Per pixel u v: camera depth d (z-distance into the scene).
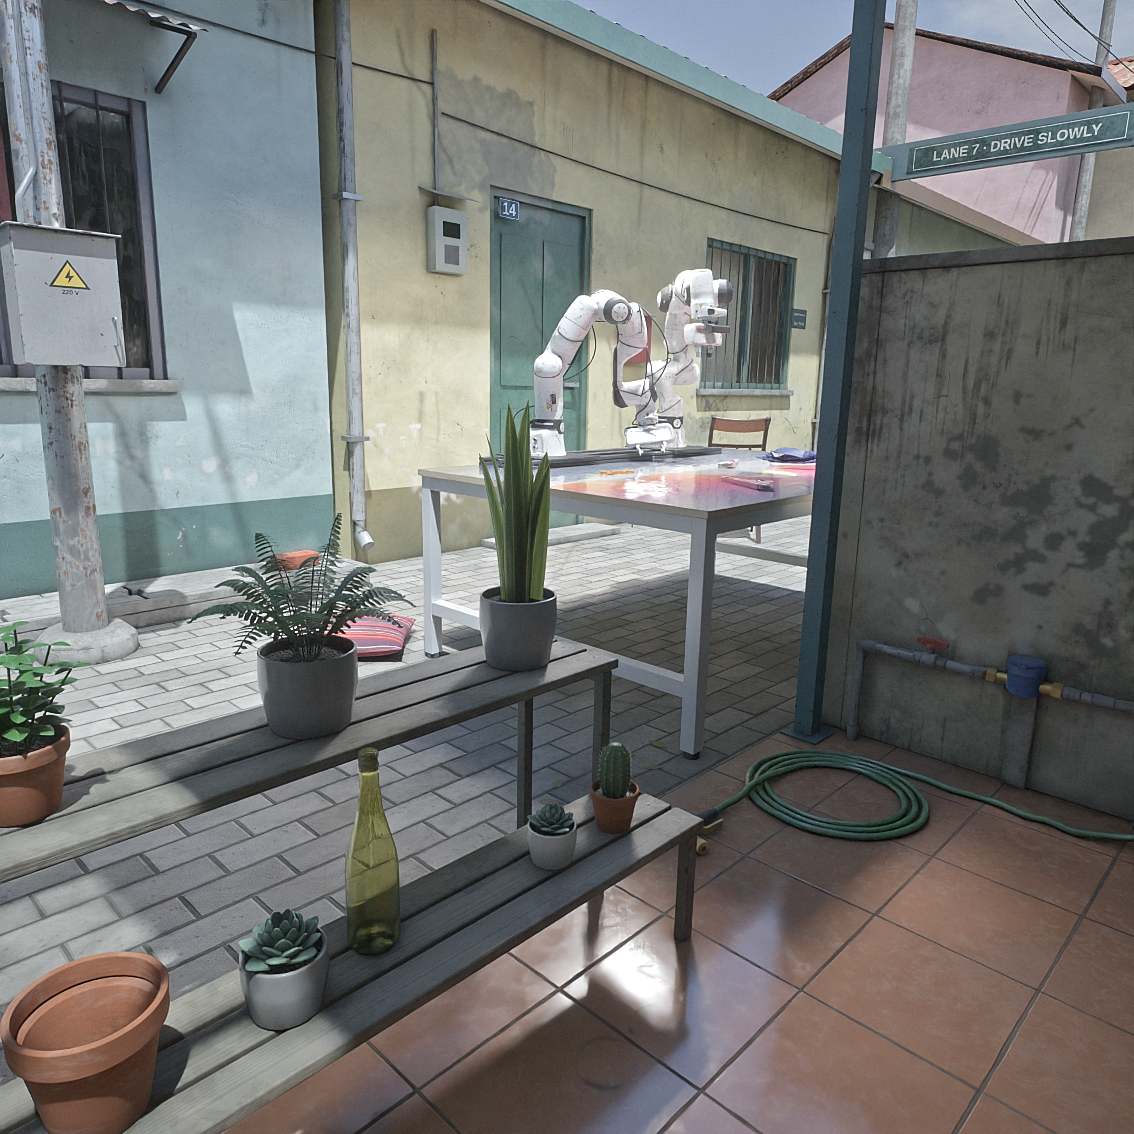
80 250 2.702
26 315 2.624
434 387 4.799
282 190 3.978
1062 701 2.127
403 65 4.328
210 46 3.646
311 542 4.389
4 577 3.408
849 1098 1.237
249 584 1.254
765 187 6.864
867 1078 1.274
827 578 2.409
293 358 4.154
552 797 2.111
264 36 3.803
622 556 5.051
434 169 4.546
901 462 2.327
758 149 6.707
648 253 5.949
